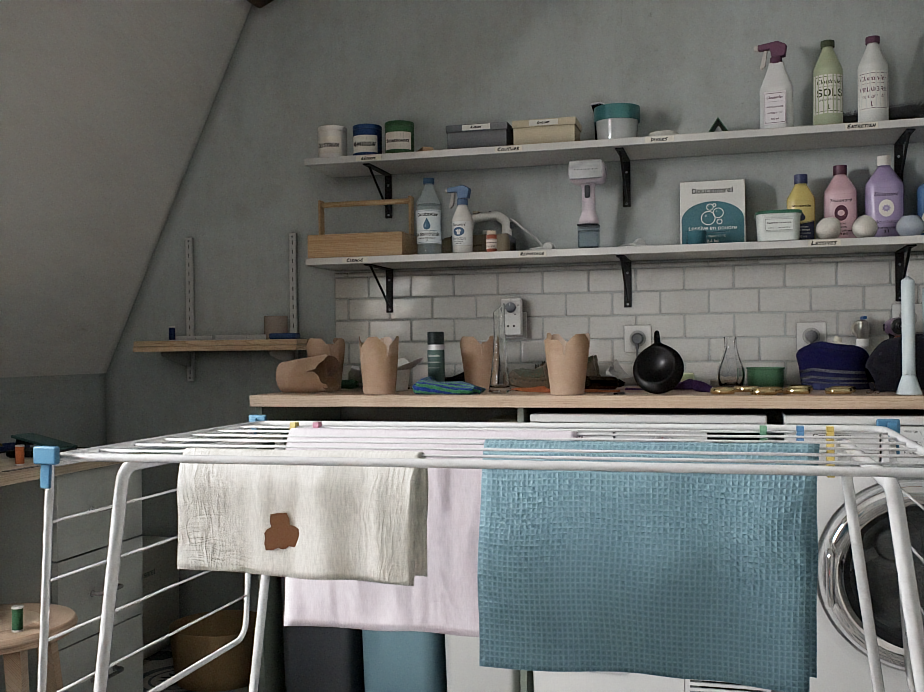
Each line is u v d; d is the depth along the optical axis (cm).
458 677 280.3
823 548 247.7
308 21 352.7
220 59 355.2
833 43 291.7
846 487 148.3
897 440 134.5
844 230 297.9
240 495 123.3
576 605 128.2
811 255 310.3
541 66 331.7
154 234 364.0
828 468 100.3
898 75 304.0
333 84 350.4
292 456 115.4
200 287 363.7
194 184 364.2
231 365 360.6
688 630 124.9
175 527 366.4
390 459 112.1
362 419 347.9
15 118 279.1
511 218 327.2
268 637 293.8
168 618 356.0
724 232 305.7
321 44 351.5
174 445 136.3
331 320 350.8
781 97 294.1
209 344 338.8
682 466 103.9
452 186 339.5
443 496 148.5
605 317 326.3
